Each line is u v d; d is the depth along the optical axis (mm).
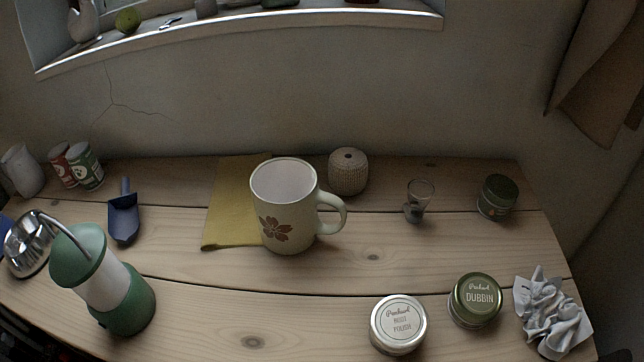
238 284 446
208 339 378
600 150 590
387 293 427
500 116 574
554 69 475
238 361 355
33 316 360
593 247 812
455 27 461
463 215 526
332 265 468
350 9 464
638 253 569
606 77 368
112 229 504
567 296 356
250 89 576
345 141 651
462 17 445
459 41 479
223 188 603
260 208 421
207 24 474
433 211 541
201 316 404
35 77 521
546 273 415
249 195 586
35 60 512
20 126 643
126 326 349
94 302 308
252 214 549
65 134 668
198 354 359
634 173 610
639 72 297
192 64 540
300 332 388
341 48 511
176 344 368
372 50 510
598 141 432
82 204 586
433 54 506
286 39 505
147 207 574
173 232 524
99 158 724
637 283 551
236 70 550
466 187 579
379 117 605
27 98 579
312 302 422
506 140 613
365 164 544
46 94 573
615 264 677
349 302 420
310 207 431
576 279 892
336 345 372
